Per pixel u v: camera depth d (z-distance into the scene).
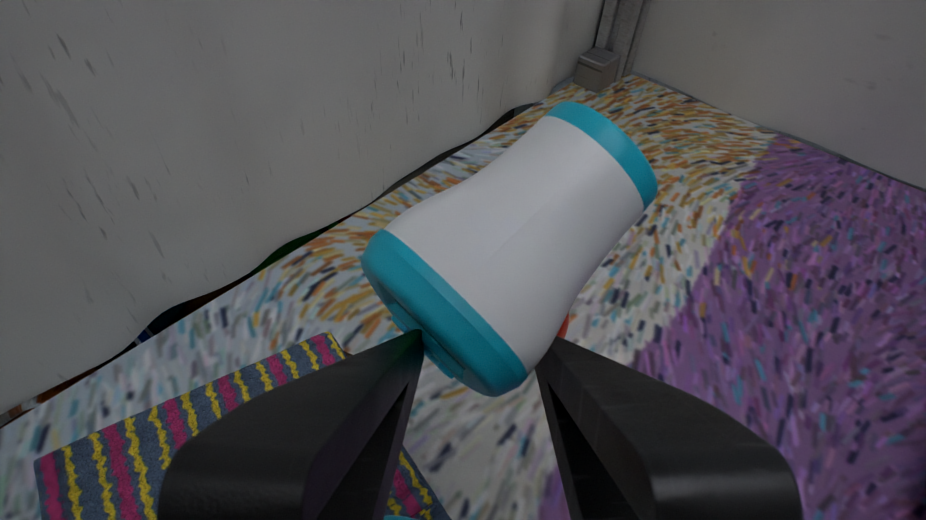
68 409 0.322
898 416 0.353
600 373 0.104
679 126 0.593
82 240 0.300
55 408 0.322
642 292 0.417
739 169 0.541
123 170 0.300
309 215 0.428
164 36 0.275
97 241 0.310
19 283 0.281
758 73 0.576
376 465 0.111
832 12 0.509
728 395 0.357
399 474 0.267
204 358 0.352
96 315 0.325
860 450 0.335
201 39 0.293
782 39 0.545
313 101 0.369
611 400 0.090
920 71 0.491
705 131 0.589
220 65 0.311
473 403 0.341
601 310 0.401
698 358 0.376
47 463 0.260
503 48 0.517
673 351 0.379
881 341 0.397
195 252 0.362
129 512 0.248
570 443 0.115
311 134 0.383
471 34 0.463
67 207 0.286
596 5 0.606
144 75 0.277
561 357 0.115
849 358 0.384
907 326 0.409
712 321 0.400
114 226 0.316
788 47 0.546
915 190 0.534
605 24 0.620
